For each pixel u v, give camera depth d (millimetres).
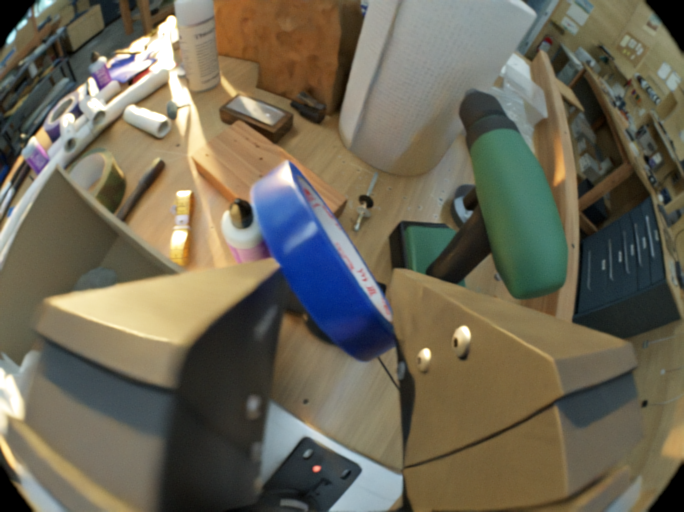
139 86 372
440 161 445
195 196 352
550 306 300
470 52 208
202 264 324
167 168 360
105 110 311
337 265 87
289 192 95
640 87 1166
